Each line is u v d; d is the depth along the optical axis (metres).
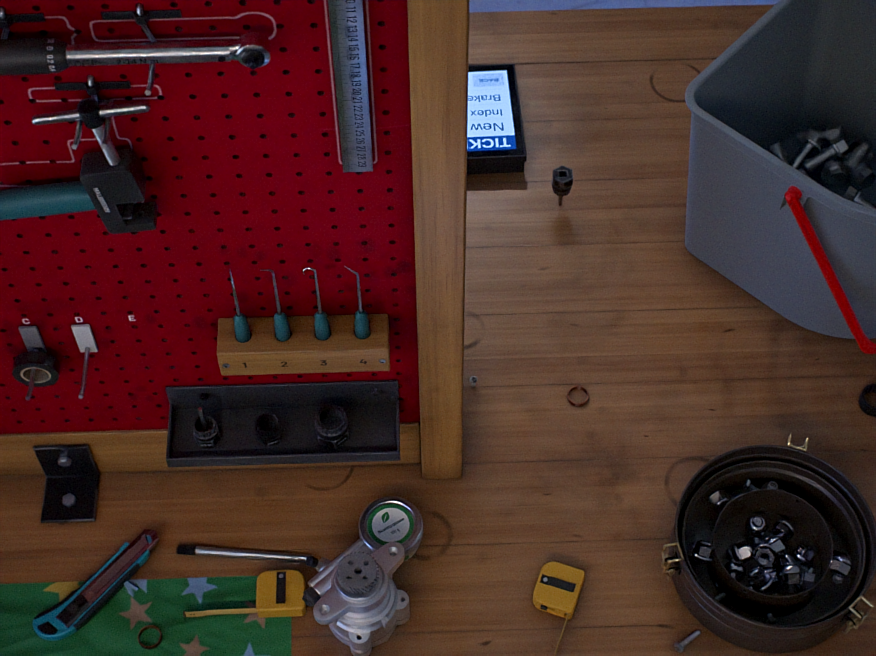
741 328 1.856
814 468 1.692
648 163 1.994
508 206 1.958
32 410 1.643
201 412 1.577
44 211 1.305
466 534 1.712
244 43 1.152
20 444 1.695
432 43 1.160
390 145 1.297
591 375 1.822
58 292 1.462
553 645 1.642
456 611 1.663
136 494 1.742
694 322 1.862
